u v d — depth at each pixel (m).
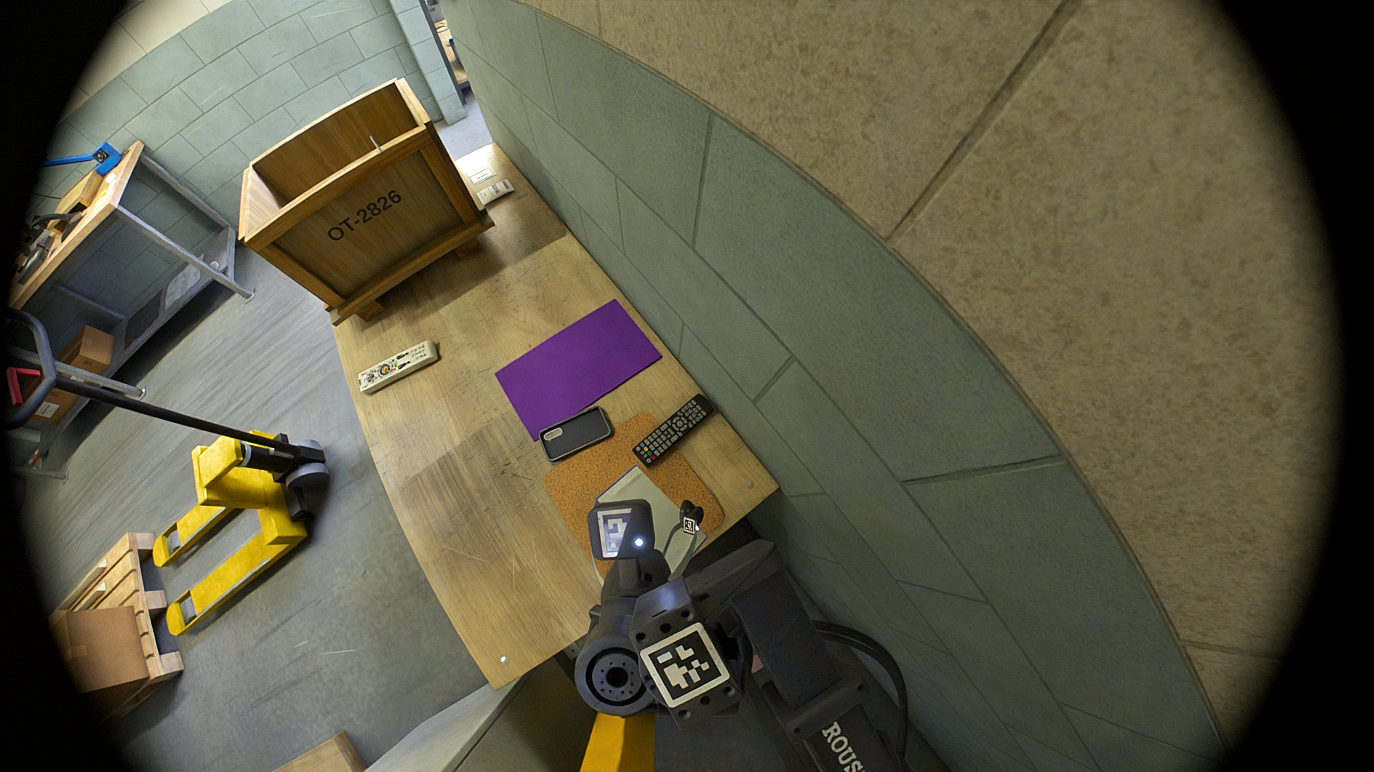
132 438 1.170
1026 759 0.390
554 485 0.709
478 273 0.883
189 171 1.163
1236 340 0.076
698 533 0.475
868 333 0.290
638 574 0.270
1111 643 0.185
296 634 0.997
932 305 0.220
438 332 0.819
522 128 0.742
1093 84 0.082
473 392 0.771
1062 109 0.097
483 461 0.720
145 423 1.212
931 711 0.724
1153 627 0.147
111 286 1.118
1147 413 0.123
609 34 0.300
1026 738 0.364
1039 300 0.153
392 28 1.419
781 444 0.601
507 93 0.673
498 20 0.469
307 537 1.142
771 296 0.381
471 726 0.572
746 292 0.418
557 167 0.709
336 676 0.965
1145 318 0.108
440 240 0.816
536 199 0.982
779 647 0.146
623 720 0.573
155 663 0.729
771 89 0.215
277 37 1.057
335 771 0.748
